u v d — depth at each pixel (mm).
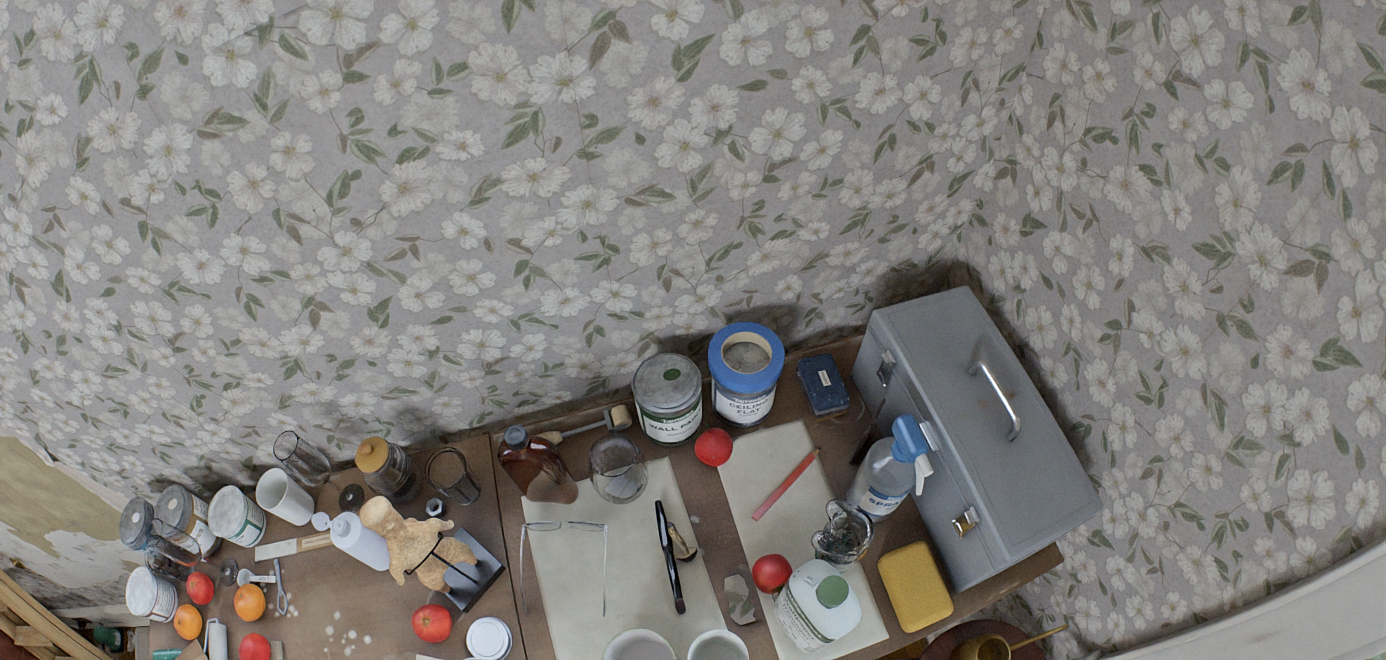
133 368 597
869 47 624
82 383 560
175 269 525
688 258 839
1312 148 306
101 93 320
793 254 902
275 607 767
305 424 849
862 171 796
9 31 190
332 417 859
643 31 539
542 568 839
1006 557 644
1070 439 820
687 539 867
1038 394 781
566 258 765
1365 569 268
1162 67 468
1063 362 806
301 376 759
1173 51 443
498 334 840
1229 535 498
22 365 465
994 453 729
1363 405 293
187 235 501
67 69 273
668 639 776
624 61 561
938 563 825
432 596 805
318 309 676
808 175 774
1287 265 377
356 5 408
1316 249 333
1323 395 348
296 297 646
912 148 784
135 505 730
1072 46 596
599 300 852
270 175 503
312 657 725
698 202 758
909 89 692
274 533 849
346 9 407
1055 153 705
